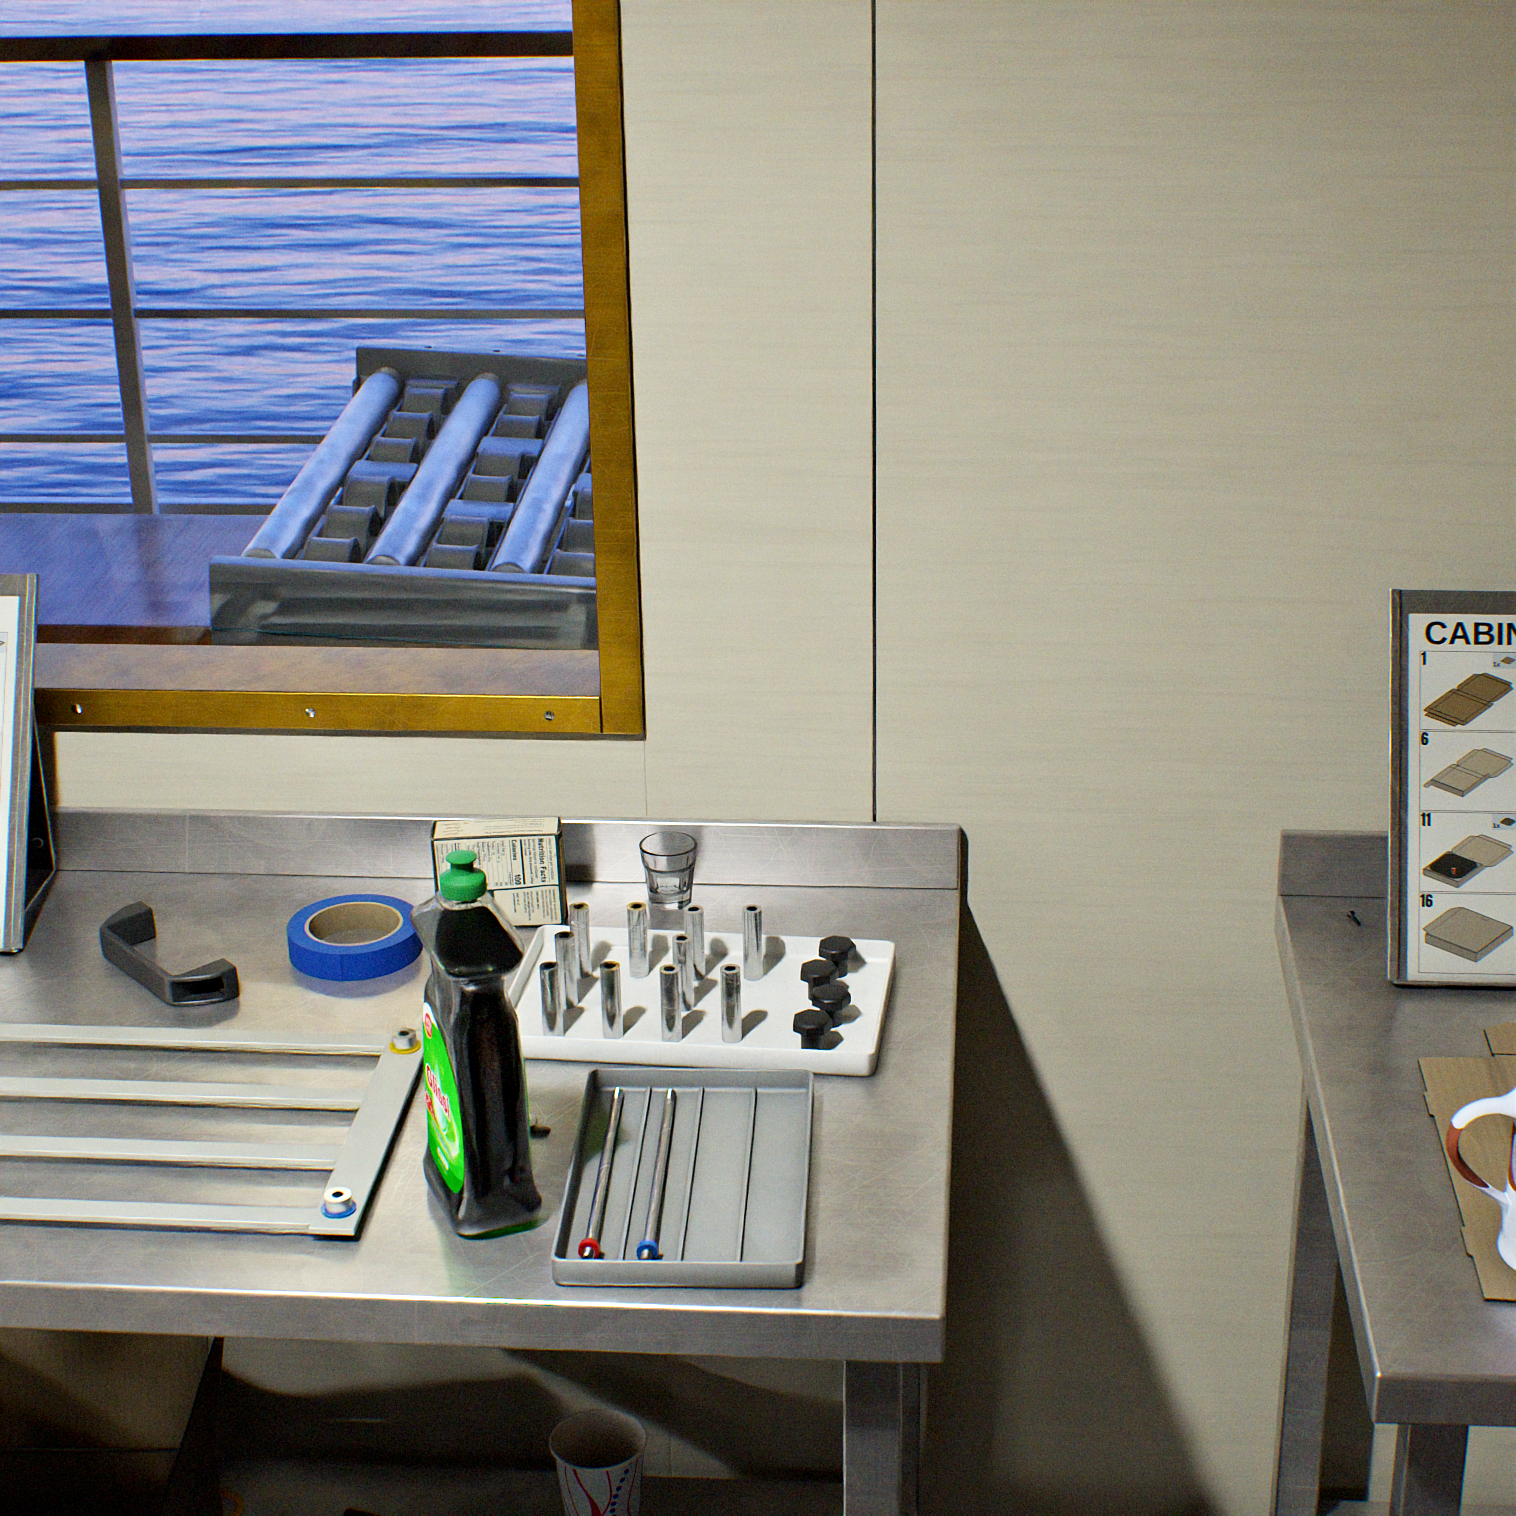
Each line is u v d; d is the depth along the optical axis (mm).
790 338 2210
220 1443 2704
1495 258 2137
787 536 2277
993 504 2252
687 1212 1899
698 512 2275
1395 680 2215
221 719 2374
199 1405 2346
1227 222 2144
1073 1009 2432
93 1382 2513
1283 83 2098
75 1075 2102
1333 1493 2619
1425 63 2083
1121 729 2322
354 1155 1964
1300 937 2282
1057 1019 2437
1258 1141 2471
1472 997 2180
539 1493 2608
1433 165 2113
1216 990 2413
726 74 2130
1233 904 2378
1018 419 2221
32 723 2310
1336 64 2089
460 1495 2606
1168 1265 2531
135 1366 2511
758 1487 2611
